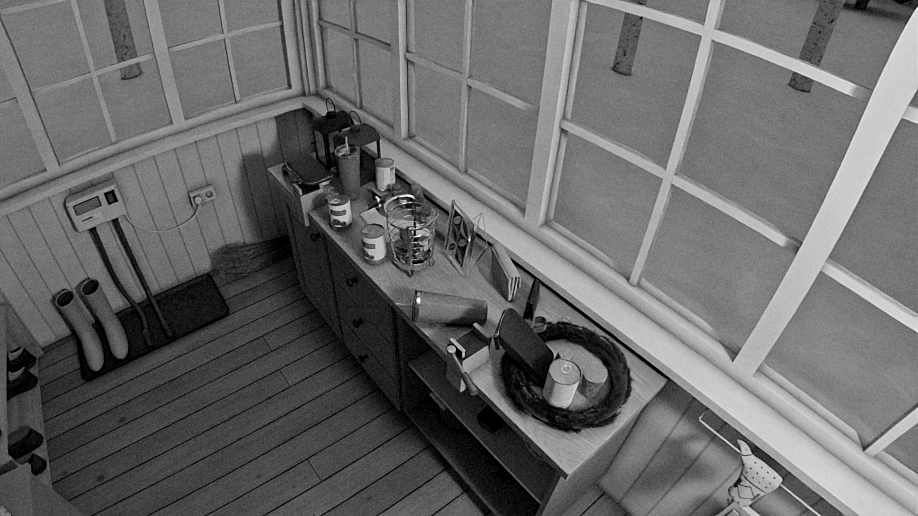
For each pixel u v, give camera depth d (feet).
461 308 4.229
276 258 9.049
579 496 5.184
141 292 7.936
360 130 5.910
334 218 5.309
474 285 4.785
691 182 3.493
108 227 6.964
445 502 5.571
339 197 5.329
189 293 8.220
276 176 6.347
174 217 7.700
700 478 4.205
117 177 6.690
